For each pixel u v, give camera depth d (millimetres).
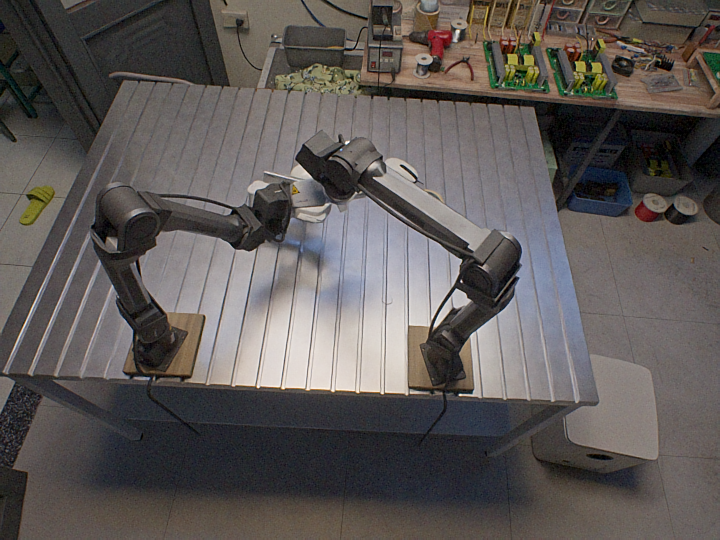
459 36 1807
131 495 1605
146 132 1383
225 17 2208
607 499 1682
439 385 1011
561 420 1530
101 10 1649
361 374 1033
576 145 2427
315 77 1879
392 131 1442
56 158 2386
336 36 1971
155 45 1916
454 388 1011
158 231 761
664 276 2209
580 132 2412
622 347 2003
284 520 1593
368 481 1672
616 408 1527
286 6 2176
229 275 1147
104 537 1535
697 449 1792
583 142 2403
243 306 1103
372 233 1235
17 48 2312
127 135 1373
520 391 1032
